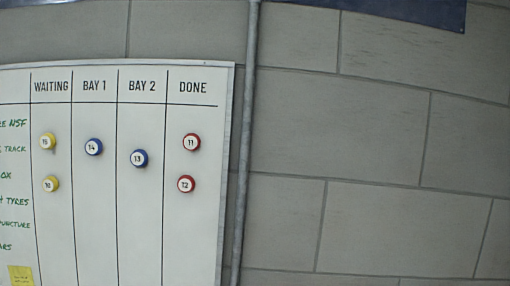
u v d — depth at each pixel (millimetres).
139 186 837
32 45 769
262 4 725
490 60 717
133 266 893
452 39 712
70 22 752
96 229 872
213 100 776
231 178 835
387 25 718
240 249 860
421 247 855
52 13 747
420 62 735
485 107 749
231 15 736
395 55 736
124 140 810
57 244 890
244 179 813
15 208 870
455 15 694
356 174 816
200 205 842
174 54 766
